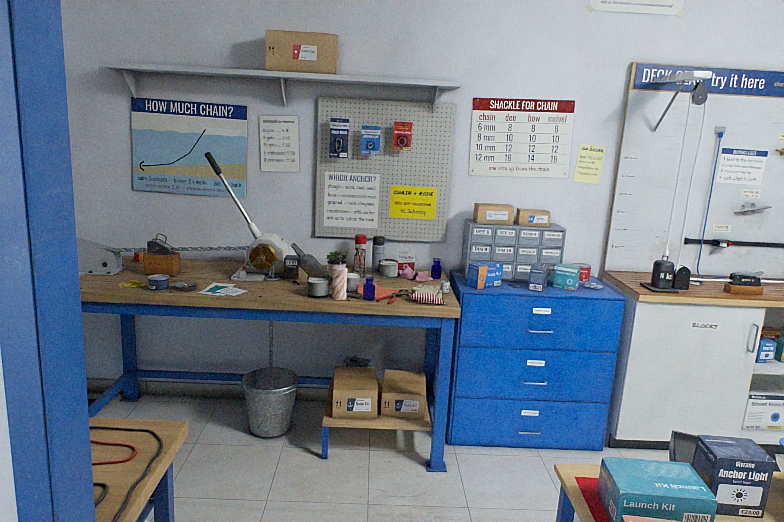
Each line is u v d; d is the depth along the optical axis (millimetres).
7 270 698
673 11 3131
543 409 3121
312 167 3283
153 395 3544
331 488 2736
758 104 3215
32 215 685
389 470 2904
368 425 2930
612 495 1524
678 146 3258
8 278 700
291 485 2742
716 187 3314
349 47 3144
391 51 3152
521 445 3166
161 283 2713
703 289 3099
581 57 3177
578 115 3246
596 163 3306
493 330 3016
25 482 761
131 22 3096
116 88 3169
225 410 3410
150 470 1335
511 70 3186
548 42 3157
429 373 3465
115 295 2673
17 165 671
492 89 3206
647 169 3284
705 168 3289
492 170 3300
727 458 1545
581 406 3121
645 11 3125
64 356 772
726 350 3047
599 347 3047
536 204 3354
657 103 3204
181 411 3372
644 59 3186
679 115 3220
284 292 2812
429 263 3420
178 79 3165
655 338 3025
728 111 3220
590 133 3269
